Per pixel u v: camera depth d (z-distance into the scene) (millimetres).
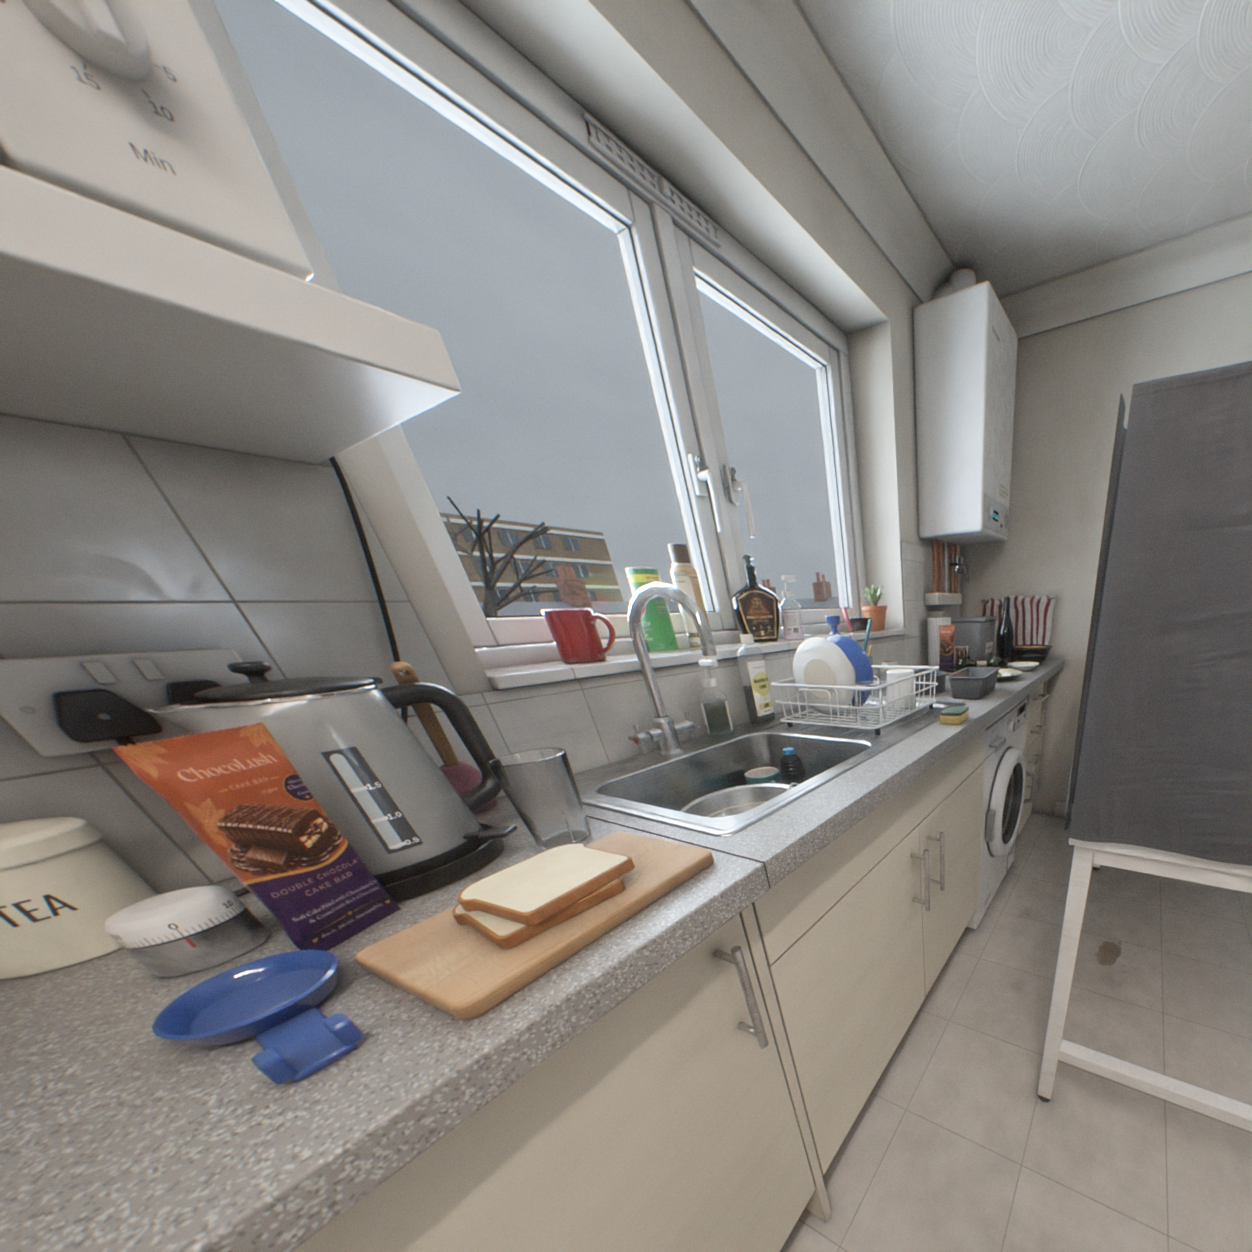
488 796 589
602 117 845
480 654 826
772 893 600
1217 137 1182
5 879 367
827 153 1116
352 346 332
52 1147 255
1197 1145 1044
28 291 256
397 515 603
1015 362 1783
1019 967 1577
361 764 441
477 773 648
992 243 1498
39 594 414
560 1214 410
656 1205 511
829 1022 801
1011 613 2268
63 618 425
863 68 1001
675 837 588
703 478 1136
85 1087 289
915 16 916
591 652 863
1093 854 794
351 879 415
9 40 235
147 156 270
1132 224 1445
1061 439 1937
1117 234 1482
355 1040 305
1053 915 1834
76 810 445
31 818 427
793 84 988
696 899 456
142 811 476
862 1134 1093
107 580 440
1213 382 477
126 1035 326
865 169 1202
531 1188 382
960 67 1006
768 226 1097
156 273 266
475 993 329
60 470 413
